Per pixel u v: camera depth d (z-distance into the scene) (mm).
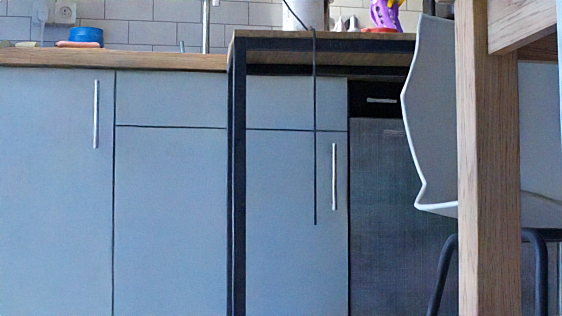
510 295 1265
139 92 2684
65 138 2635
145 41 3298
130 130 2670
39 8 3164
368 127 2807
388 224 2792
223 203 2701
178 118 2699
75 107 2647
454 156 1766
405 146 2823
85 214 2627
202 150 2703
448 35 1819
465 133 1305
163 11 3319
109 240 2633
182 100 2705
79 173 2634
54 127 2632
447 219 2828
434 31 1804
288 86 2766
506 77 1292
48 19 3192
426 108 1761
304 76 2778
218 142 2714
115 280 2626
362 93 2809
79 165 2635
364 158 2796
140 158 2669
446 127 1773
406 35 2317
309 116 2770
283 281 2714
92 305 2608
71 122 2642
